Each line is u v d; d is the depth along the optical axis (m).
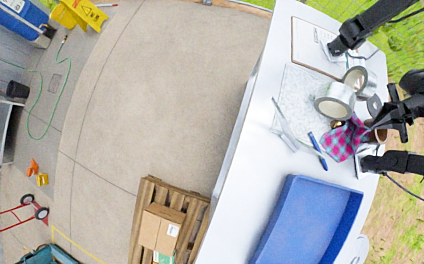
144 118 1.219
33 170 1.104
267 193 0.343
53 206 1.168
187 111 1.221
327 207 0.337
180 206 1.036
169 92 1.229
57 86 1.245
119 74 1.242
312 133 0.331
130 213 1.176
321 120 0.347
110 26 1.279
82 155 1.203
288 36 0.364
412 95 0.172
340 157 0.335
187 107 1.223
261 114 0.352
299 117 0.348
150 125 1.216
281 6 0.371
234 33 1.260
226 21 1.268
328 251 0.317
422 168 0.154
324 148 0.342
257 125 0.351
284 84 0.352
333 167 0.345
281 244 0.332
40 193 1.175
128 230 1.166
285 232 0.334
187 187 1.191
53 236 1.144
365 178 0.343
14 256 1.100
